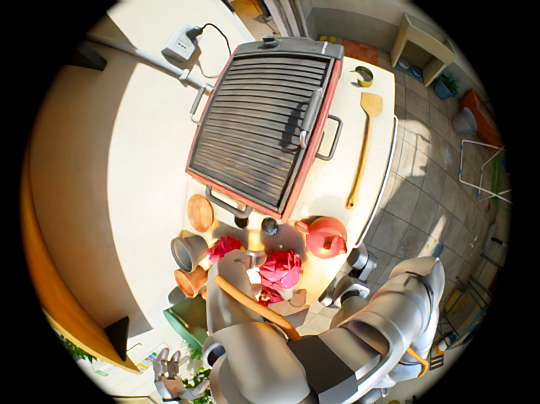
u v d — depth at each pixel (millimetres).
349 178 274
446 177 544
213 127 285
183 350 746
